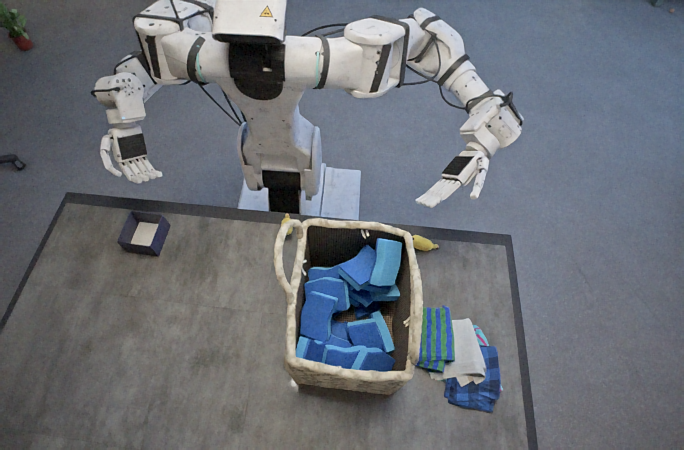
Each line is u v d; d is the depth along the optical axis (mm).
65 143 2211
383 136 2324
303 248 817
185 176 2121
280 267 707
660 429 1550
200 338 956
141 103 923
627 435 1536
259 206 1604
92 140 2230
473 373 894
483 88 932
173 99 2423
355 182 1685
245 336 964
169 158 2180
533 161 2279
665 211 2135
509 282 1067
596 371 1668
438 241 1124
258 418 869
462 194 2133
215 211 1148
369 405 894
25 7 2918
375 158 2236
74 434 830
